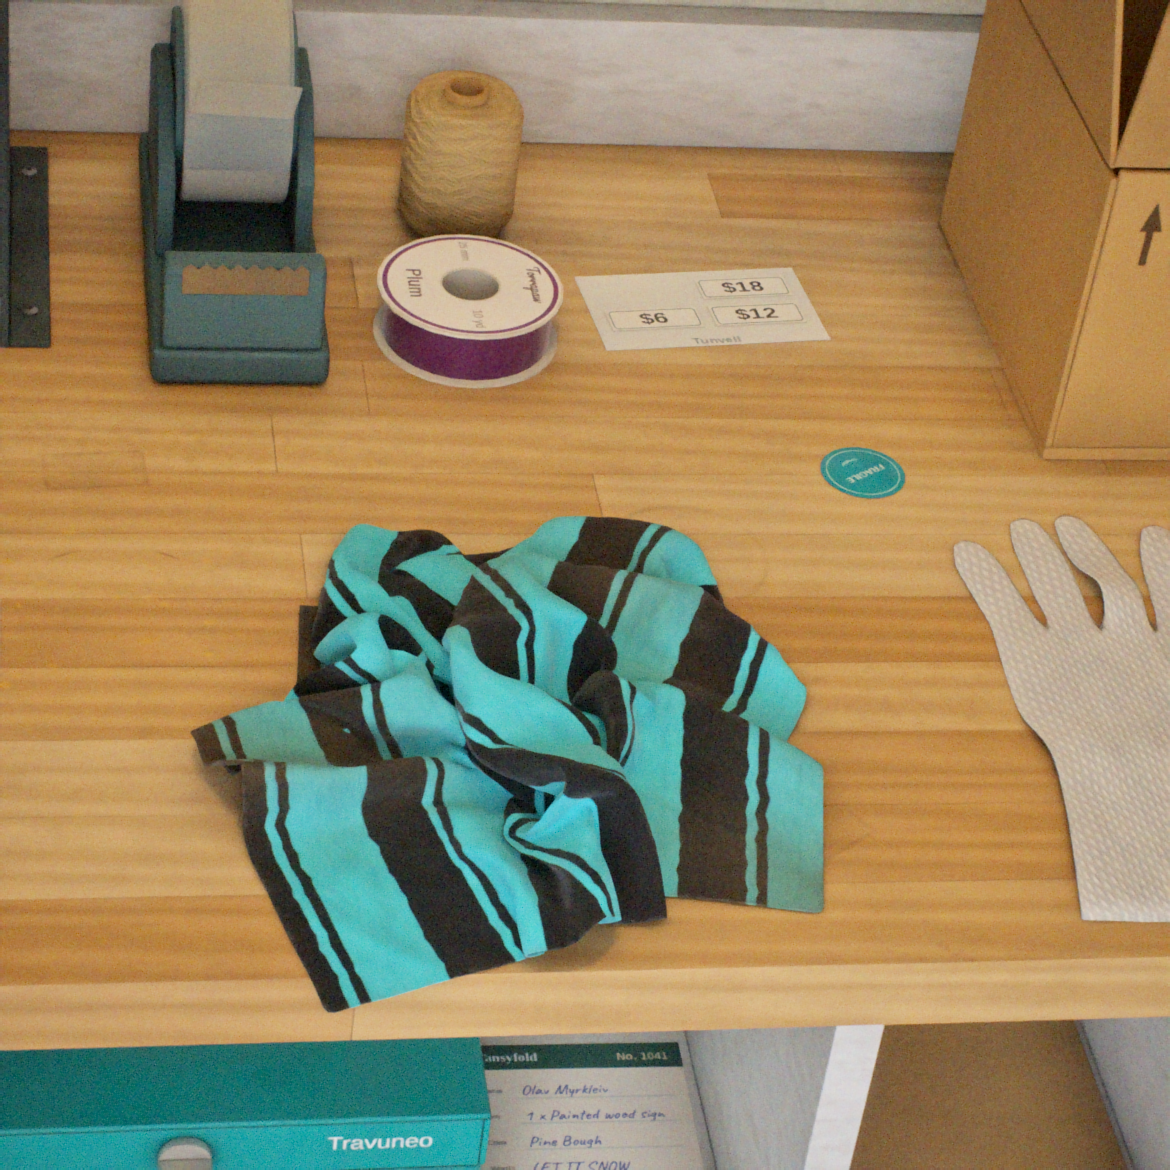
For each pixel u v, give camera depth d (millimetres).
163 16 1479
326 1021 1093
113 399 1338
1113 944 1137
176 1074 1262
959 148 1500
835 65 1549
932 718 1229
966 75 1564
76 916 1089
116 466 1300
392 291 1380
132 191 1474
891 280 1487
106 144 1505
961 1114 1602
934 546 1320
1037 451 1386
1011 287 1422
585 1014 1110
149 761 1158
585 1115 1389
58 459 1300
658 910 1115
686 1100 1403
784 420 1383
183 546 1262
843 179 1559
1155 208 1303
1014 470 1372
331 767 1128
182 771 1155
